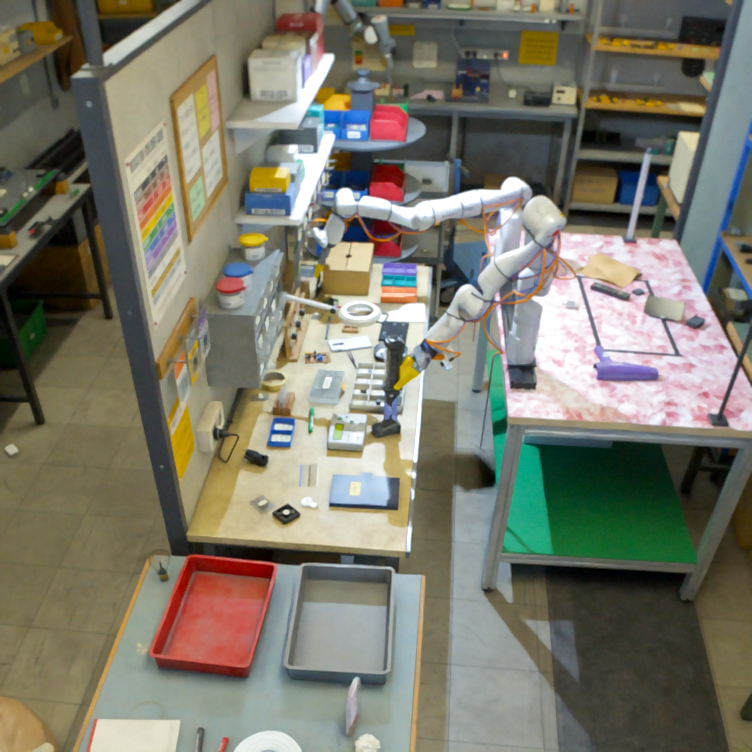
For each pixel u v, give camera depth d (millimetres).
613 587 3222
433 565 3317
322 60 2838
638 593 3200
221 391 2573
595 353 2859
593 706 2821
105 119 1482
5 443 3920
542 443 3499
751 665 2945
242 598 2169
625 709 2812
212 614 2130
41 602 3179
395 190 3410
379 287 3345
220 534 2291
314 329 3099
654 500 3243
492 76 5457
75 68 5018
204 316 2126
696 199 3683
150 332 1864
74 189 4203
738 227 3750
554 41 5240
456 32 5278
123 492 3649
